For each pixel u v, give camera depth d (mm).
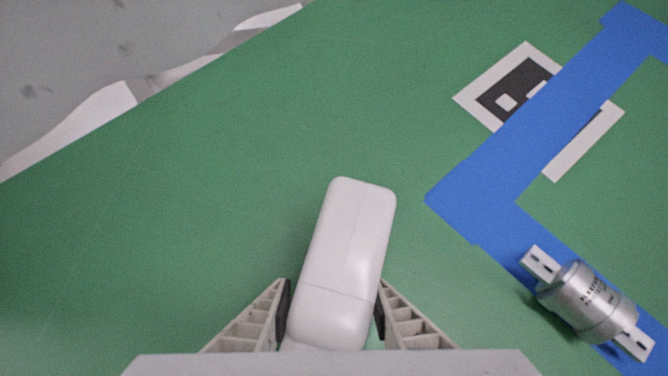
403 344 103
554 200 232
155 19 223
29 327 184
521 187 234
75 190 215
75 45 215
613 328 175
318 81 259
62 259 198
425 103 257
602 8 309
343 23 284
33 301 189
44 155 1204
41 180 216
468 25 292
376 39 280
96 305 190
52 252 199
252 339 106
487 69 274
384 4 296
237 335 117
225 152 231
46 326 184
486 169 238
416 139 244
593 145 251
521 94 265
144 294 193
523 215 226
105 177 219
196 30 245
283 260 205
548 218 226
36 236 202
